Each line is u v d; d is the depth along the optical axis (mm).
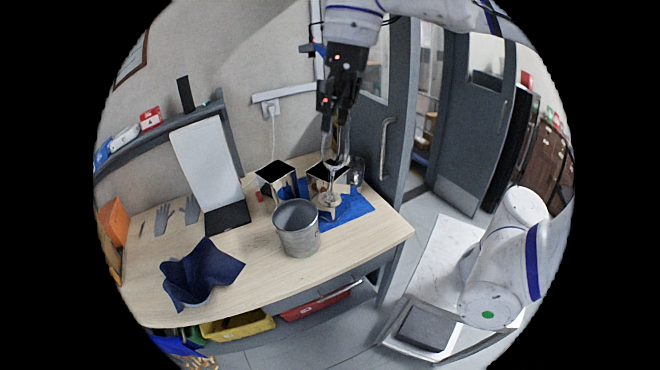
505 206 381
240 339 875
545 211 323
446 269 555
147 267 577
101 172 556
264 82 884
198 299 515
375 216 792
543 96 1464
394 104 688
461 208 1794
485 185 1493
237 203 856
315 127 1137
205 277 585
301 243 608
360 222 773
